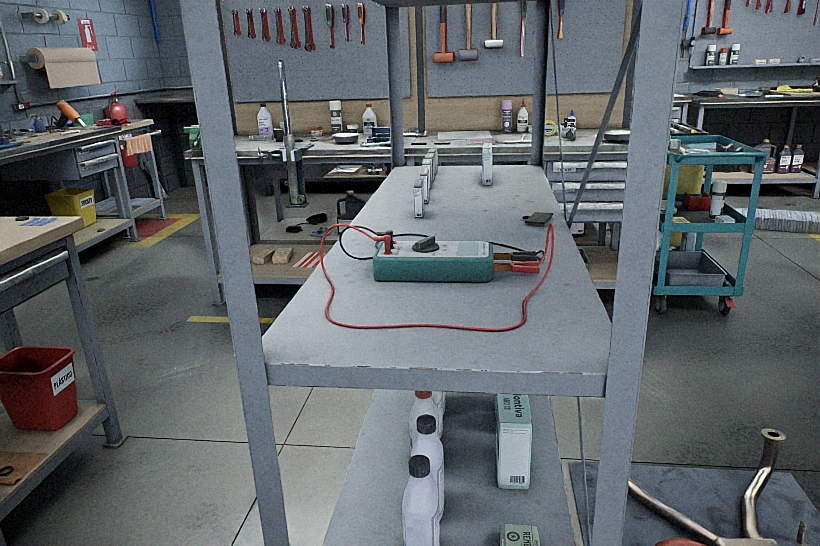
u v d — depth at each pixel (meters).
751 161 2.785
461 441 1.272
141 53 5.930
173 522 1.851
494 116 3.471
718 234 4.387
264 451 0.707
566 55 3.288
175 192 6.424
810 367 2.584
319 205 5.650
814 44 5.454
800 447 2.084
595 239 3.765
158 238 4.793
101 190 5.338
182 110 6.428
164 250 4.488
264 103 3.488
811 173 5.868
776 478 1.936
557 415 2.315
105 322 3.287
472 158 2.985
